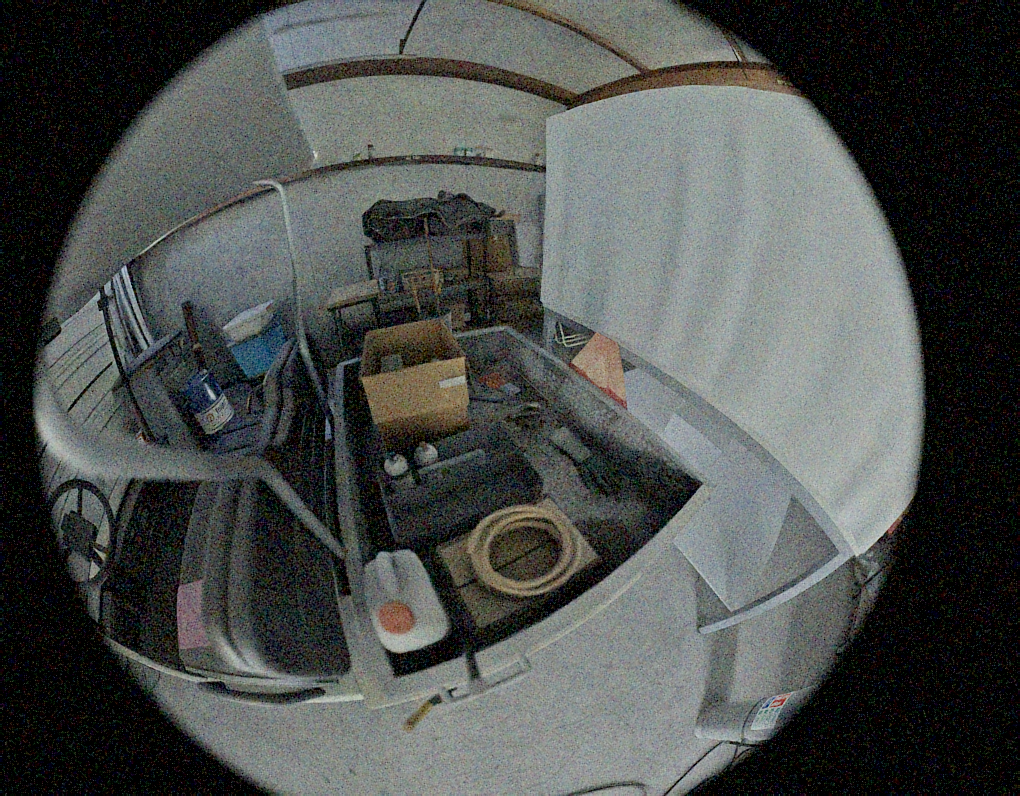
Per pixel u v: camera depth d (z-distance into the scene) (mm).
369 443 899
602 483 708
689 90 187
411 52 973
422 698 564
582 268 942
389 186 2192
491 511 599
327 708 434
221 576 159
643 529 590
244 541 203
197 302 1746
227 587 154
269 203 1678
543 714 492
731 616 470
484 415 1013
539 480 659
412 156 1933
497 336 1262
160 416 1079
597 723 407
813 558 519
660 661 567
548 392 1068
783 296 298
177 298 1542
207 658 148
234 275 1883
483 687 151
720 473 1081
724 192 326
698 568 715
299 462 450
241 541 201
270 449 349
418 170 2201
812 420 280
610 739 320
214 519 214
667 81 778
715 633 563
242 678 167
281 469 365
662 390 1754
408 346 1007
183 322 1726
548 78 1538
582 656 686
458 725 468
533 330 3264
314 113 1249
